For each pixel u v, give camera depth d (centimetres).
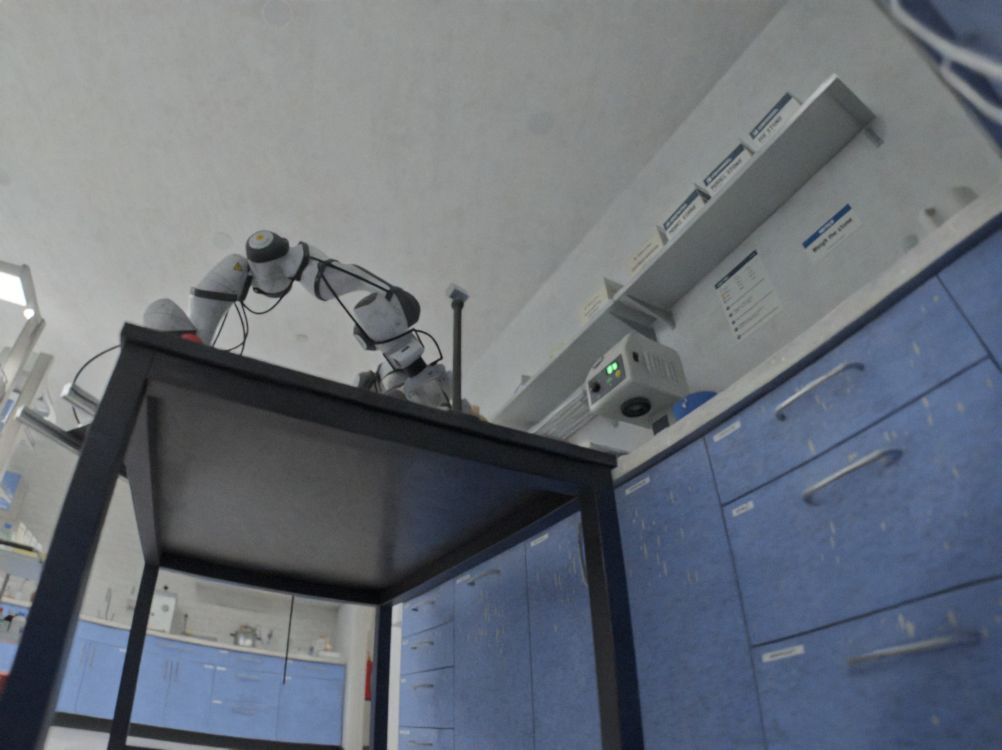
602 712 76.9
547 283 309.2
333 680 451.0
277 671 432.7
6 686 41.9
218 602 491.1
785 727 64.0
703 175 178.0
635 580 103.0
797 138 142.5
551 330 290.8
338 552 145.6
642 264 200.5
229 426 88.4
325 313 331.7
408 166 247.6
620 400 167.0
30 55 182.7
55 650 45.9
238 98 213.3
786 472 79.1
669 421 167.2
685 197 185.1
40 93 197.2
